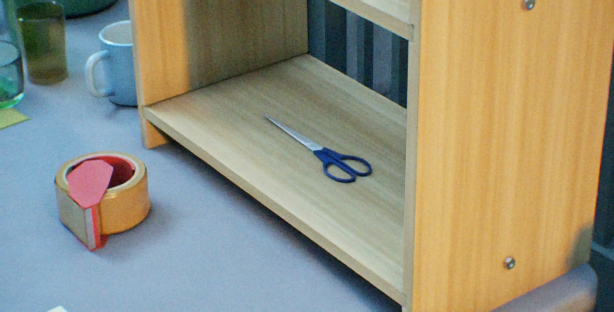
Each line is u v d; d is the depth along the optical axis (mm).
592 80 1209
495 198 1191
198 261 1339
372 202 1326
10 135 1582
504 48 1114
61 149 1549
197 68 1542
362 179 1367
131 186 1370
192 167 1507
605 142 2239
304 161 1402
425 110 1084
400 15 1070
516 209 1217
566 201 1262
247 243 1366
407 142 1107
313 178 1370
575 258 1311
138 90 1515
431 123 1096
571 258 1307
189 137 1453
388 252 1247
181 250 1357
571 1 1144
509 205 1208
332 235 1274
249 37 1572
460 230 1178
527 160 1197
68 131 1588
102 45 1613
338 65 2876
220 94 1544
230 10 1538
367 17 1099
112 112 1630
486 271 1228
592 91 1216
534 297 1275
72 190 1360
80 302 1280
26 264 1339
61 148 1551
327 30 2814
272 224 1398
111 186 1445
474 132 1135
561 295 1277
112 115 1623
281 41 1605
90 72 1595
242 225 1397
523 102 1160
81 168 1399
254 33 1574
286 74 1588
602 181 2276
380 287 1217
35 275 1321
